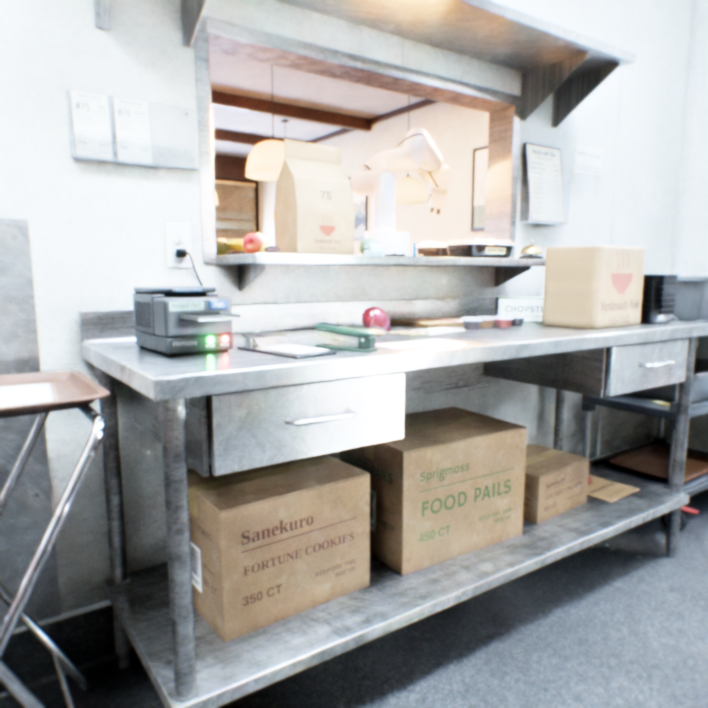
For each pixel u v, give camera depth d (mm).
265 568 1323
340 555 1449
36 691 1482
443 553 1642
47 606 1506
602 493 2151
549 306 1903
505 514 1761
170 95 1522
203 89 1563
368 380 1251
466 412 1941
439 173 2303
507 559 1662
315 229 1658
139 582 1536
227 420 1079
